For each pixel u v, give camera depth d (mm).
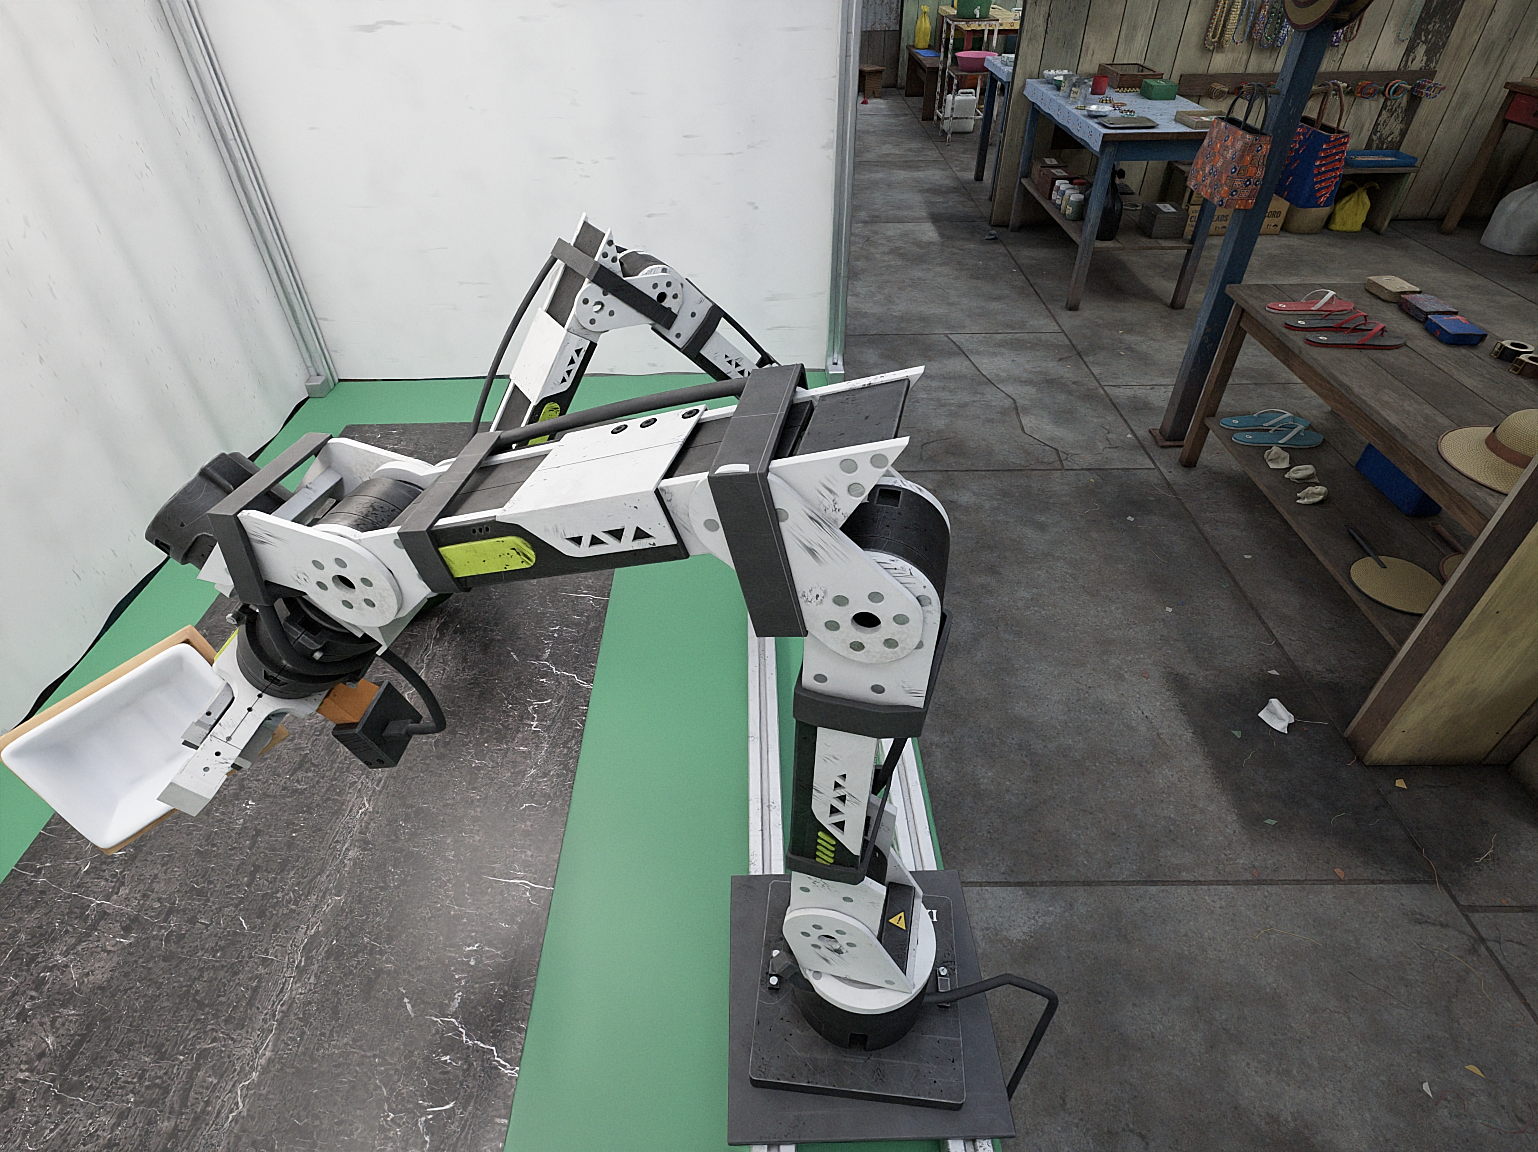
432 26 1123
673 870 709
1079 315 3896
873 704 349
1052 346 3634
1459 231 4759
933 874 663
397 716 537
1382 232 4726
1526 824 1754
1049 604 2319
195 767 436
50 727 485
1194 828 1759
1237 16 4217
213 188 1175
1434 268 4306
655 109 1191
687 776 784
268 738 497
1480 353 2122
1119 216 3744
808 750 380
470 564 353
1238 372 3413
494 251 1317
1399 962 1533
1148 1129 1332
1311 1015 1463
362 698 518
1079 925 1597
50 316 906
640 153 1227
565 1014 618
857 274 4360
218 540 376
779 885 642
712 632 938
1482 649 1628
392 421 1331
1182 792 1829
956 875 662
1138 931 1586
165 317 1083
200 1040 607
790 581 313
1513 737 1800
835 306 1345
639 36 1133
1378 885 1652
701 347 814
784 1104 538
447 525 345
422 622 957
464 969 645
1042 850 1724
